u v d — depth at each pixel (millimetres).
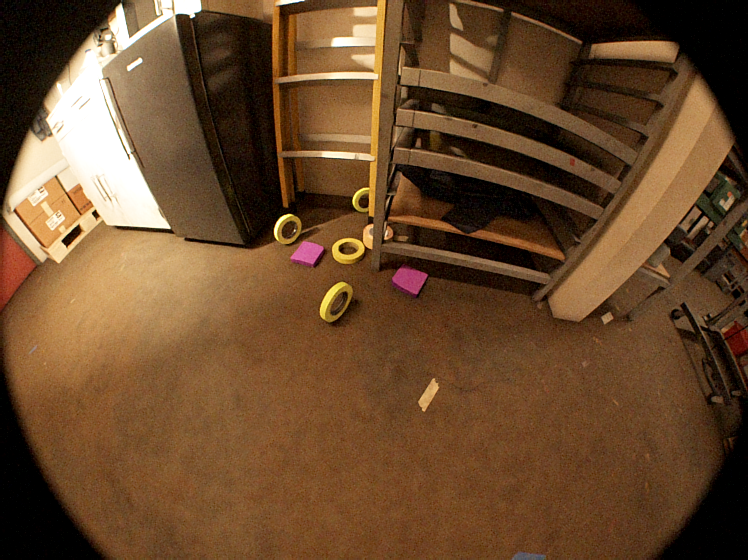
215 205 646
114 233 912
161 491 280
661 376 529
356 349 605
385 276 785
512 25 399
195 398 457
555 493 348
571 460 398
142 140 431
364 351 603
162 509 252
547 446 434
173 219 723
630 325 709
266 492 351
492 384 555
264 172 787
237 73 445
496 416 498
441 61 576
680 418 390
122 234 902
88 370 401
